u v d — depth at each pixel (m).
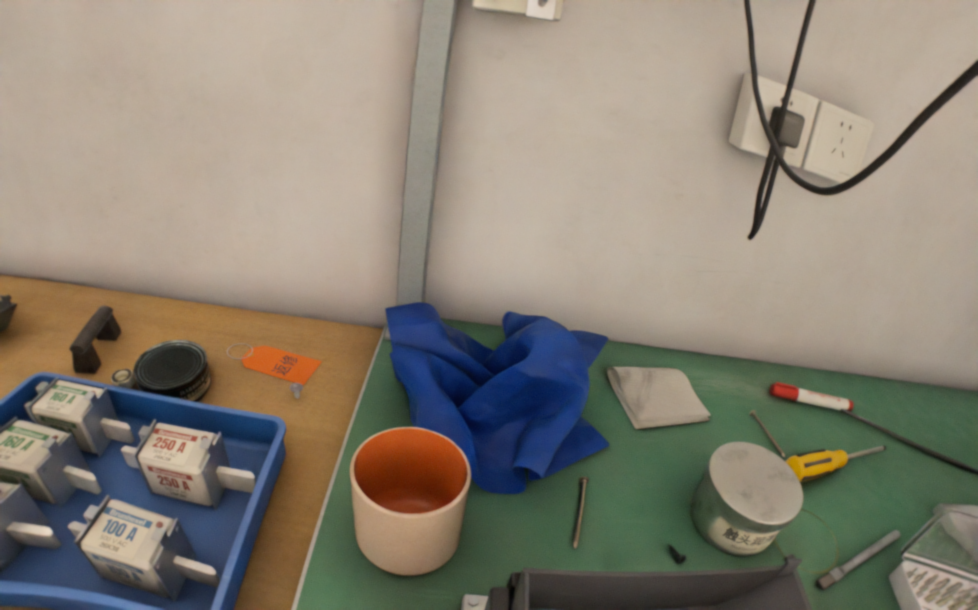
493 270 0.612
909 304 0.613
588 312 0.639
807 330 0.644
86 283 0.630
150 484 0.355
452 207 0.572
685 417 0.533
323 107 0.511
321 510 0.377
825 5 0.419
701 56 0.468
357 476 0.343
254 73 0.486
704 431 0.523
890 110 0.471
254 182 0.556
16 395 0.375
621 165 0.540
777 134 0.411
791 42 0.446
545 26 0.463
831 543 0.395
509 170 0.548
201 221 0.581
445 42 0.436
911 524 0.418
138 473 0.378
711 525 0.391
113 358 0.500
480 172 0.550
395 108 0.513
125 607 0.250
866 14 0.419
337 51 0.478
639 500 0.432
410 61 0.485
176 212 0.573
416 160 0.499
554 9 0.388
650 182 0.548
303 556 0.359
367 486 0.369
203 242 0.596
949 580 0.334
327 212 0.576
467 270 0.613
